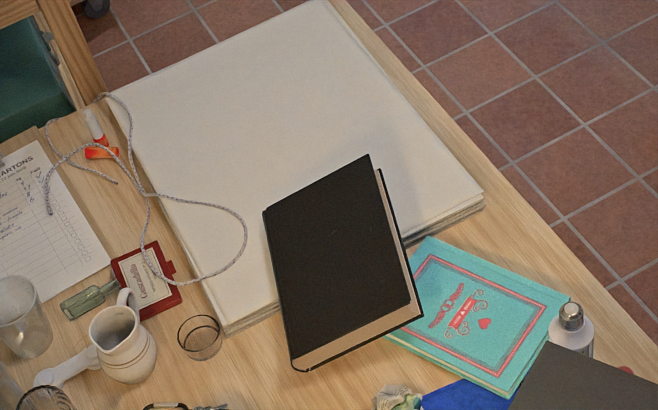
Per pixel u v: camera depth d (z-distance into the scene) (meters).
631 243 2.311
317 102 1.586
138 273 1.458
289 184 1.492
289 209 1.399
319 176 1.492
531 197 2.436
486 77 2.702
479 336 1.295
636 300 2.219
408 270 1.297
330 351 1.278
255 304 1.371
